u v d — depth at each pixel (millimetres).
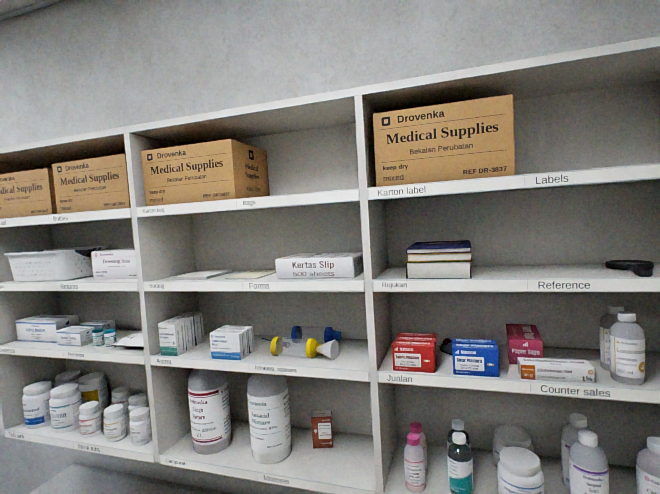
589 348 956
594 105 911
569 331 966
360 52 1078
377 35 1060
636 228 905
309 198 903
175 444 1166
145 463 1449
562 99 930
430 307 1068
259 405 1030
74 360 1509
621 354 753
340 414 1178
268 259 1211
